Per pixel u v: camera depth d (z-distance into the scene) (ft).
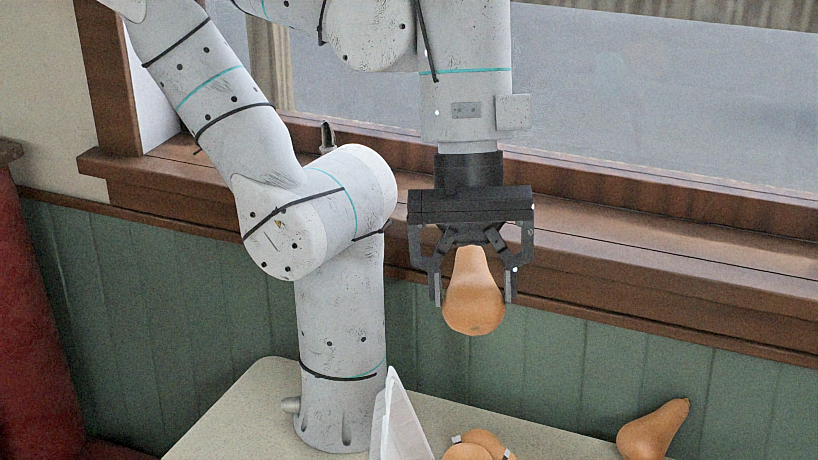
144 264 5.838
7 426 5.875
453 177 3.309
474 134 3.420
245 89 4.189
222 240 5.459
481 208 3.306
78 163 5.460
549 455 4.789
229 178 4.209
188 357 6.045
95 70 5.271
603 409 4.973
